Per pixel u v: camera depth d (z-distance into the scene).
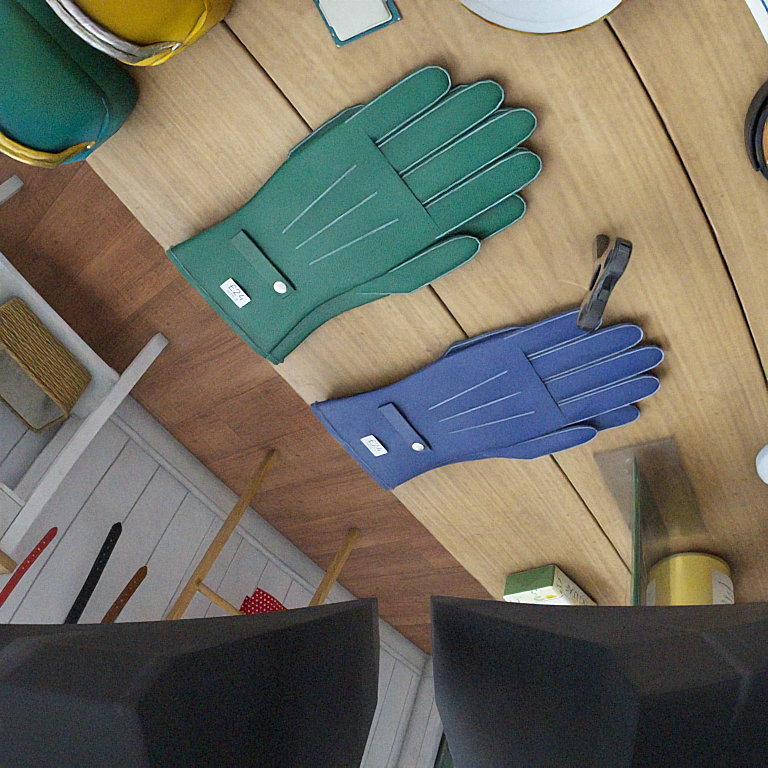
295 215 0.343
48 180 1.388
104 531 1.718
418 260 0.344
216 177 0.355
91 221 1.446
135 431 1.902
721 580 0.440
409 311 0.385
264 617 0.064
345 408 0.441
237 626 0.053
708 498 0.421
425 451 0.446
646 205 0.292
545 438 0.412
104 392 1.563
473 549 0.551
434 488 0.504
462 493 0.498
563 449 0.415
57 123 0.276
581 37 0.245
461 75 0.275
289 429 1.792
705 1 0.212
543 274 0.339
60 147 0.285
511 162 0.291
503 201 0.311
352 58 0.283
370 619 0.088
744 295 0.306
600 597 0.552
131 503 1.823
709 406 0.365
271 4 0.272
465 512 0.515
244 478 2.056
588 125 0.273
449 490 0.500
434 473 0.490
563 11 0.229
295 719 0.053
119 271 1.542
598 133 0.274
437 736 2.331
